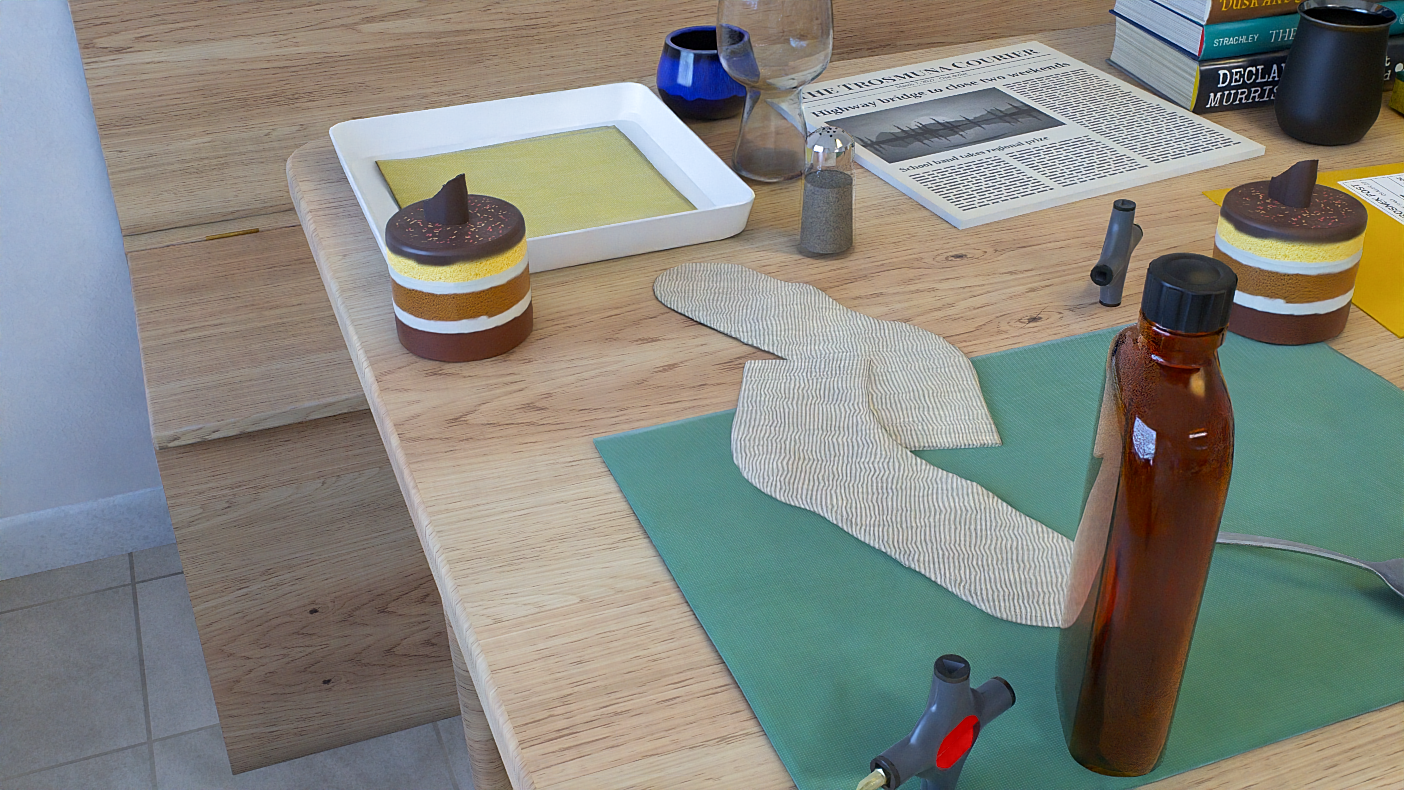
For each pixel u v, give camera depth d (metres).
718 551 0.753
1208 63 1.236
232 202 1.781
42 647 1.837
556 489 0.806
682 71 1.228
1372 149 1.195
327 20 1.718
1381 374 0.902
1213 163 1.165
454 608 0.728
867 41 1.988
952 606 0.719
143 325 1.573
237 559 1.522
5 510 1.917
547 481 0.812
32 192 1.736
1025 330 0.950
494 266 0.895
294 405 1.438
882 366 0.904
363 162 1.178
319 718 1.660
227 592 1.537
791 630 0.702
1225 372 0.900
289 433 1.473
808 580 0.735
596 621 0.714
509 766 0.651
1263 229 0.896
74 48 1.676
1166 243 1.054
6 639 1.850
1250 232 0.903
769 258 1.038
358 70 1.759
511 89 1.839
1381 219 1.023
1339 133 1.184
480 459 0.831
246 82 1.719
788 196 1.126
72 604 1.906
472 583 0.739
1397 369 0.906
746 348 0.933
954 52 1.397
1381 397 0.870
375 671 1.656
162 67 1.677
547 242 1.004
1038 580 0.730
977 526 0.767
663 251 1.048
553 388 0.894
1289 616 0.710
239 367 1.499
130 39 1.650
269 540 1.525
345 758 1.676
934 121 1.233
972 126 1.223
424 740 1.699
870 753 0.635
